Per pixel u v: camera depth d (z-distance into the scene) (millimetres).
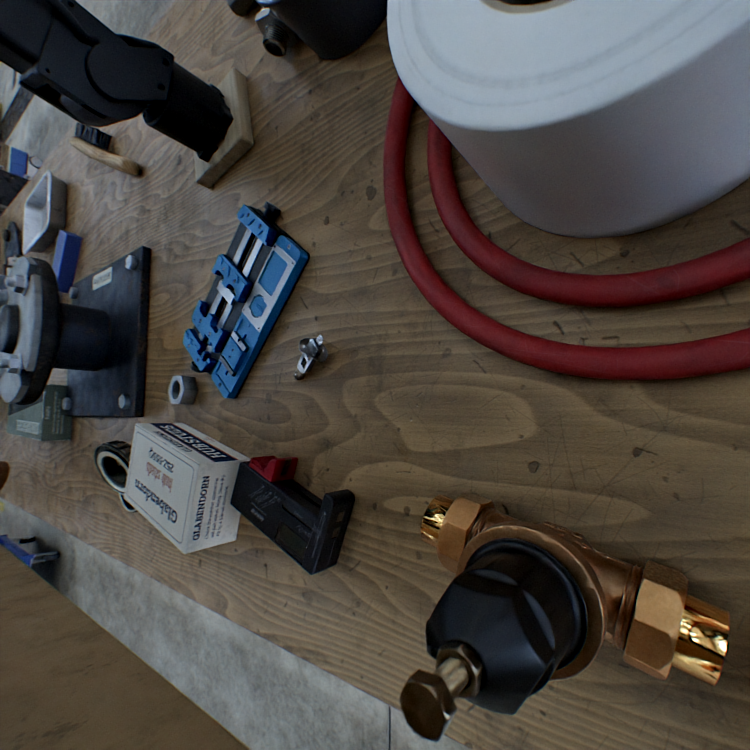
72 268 707
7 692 240
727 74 114
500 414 237
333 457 314
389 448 283
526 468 226
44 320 467
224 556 393
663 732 183
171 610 2104
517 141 140
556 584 147
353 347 309
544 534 159
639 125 126
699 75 112
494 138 143
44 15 293
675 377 180
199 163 437
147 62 333
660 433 190
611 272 206
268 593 351
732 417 175
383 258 297
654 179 156
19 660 271
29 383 483
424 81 155
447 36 149
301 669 1514
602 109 119
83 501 623
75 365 553
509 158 154
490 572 141
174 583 446
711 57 107
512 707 121
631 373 187
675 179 158
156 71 340
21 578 406
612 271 206
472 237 238
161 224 519
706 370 172
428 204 276
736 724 168
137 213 567
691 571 180
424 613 259
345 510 292
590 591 148
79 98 315
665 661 151
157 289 515
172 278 492
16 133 5035
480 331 231
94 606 2703
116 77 321
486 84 139
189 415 449
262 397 372
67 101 336
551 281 209
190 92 373
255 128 405
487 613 124
